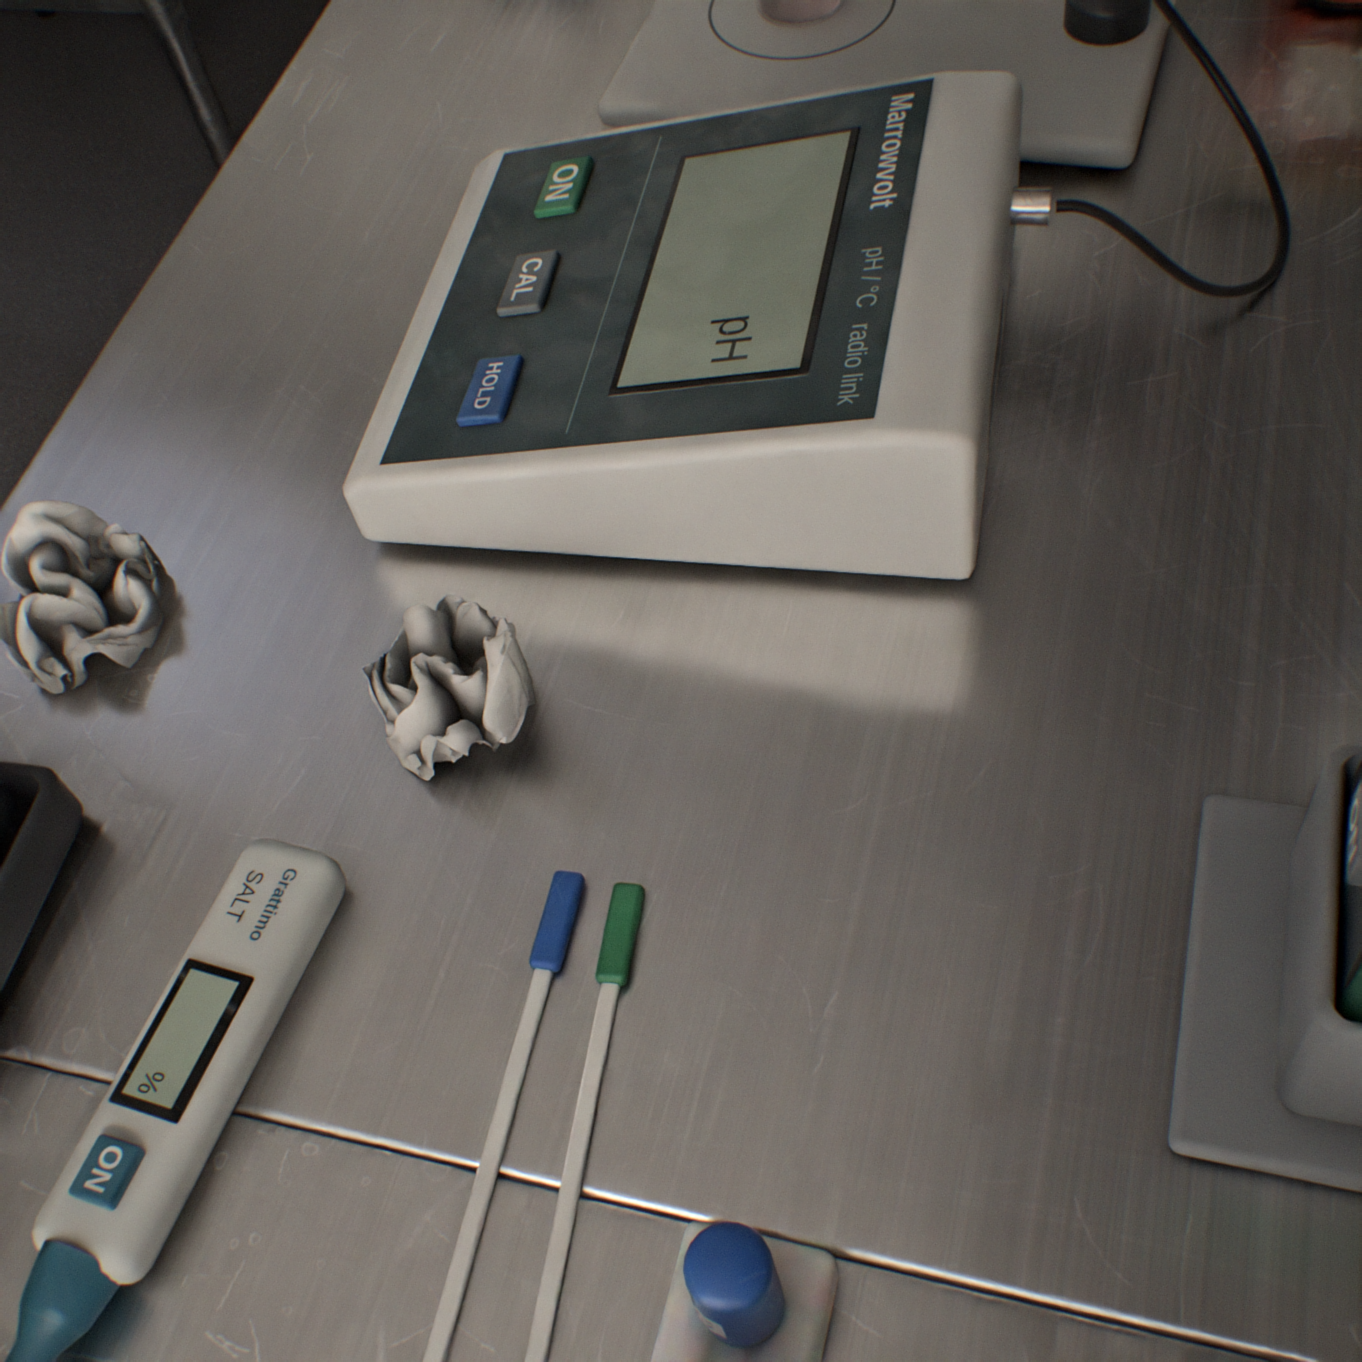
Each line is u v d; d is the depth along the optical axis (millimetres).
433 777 463
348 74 681
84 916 452
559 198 539
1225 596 460
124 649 496
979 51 600
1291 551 466
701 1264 321
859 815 435
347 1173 397
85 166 2261
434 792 460
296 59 693
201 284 612
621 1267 374
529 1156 393
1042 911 411
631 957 417
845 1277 365
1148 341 523
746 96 605
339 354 577
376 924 437
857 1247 369
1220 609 458
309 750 475
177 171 2222
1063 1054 389
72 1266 372
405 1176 394
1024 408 514
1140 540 476
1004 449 505
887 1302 361
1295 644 447
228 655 501
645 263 505
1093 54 590
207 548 529
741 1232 324
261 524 532
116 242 2146
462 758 465
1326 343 511
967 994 401
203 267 618
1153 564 470
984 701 451
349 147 650
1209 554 469
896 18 620
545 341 499
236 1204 396
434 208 618
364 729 476
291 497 538
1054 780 433
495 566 507
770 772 447
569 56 665
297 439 554
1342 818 352
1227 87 551
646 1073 401
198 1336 379
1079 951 403
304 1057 417
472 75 667
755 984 411
